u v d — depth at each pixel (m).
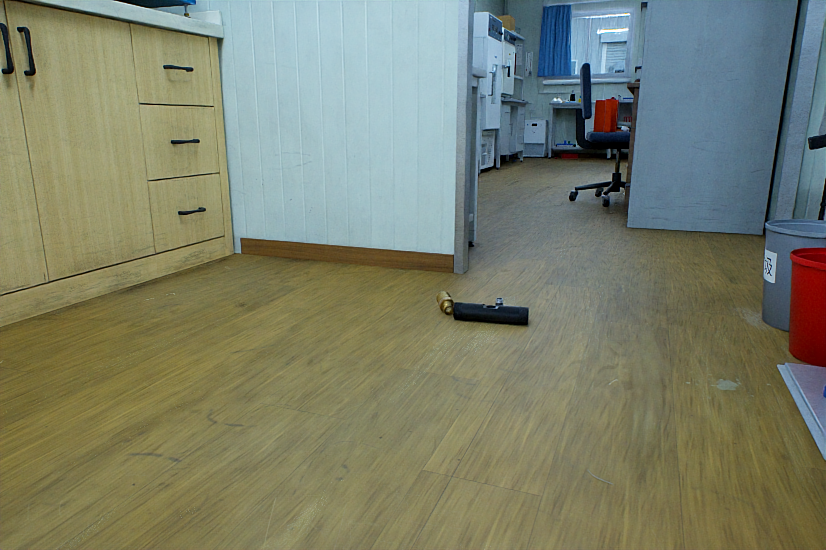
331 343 1.513
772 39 2.743
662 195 3.058
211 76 2.327
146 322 1.677
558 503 0.879
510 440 1.052
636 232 3.014
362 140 2.229
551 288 2.008
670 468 0.968
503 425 1.104
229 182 2.490
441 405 1.182
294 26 2.223
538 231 3.049
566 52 8.874
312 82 2.248
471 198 2.623
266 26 2.264
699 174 2.975
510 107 7.679
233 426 1.103
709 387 1.261
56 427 1.103
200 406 1.181
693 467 0.971
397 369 1.354
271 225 2.463
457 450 1.020
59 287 1.799
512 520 0.842
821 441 1.039
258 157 2.411
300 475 0.949
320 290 1.990
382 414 1.146
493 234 2.972
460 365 1.375
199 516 0.853
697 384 1.275
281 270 2.260
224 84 2.390
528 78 9.185
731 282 2.078
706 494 0.901
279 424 1.109
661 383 1.280
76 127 1.803
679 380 1.295
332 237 2.371
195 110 2.259
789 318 1.580
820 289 1.322
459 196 2.139
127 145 1.982
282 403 1.192
